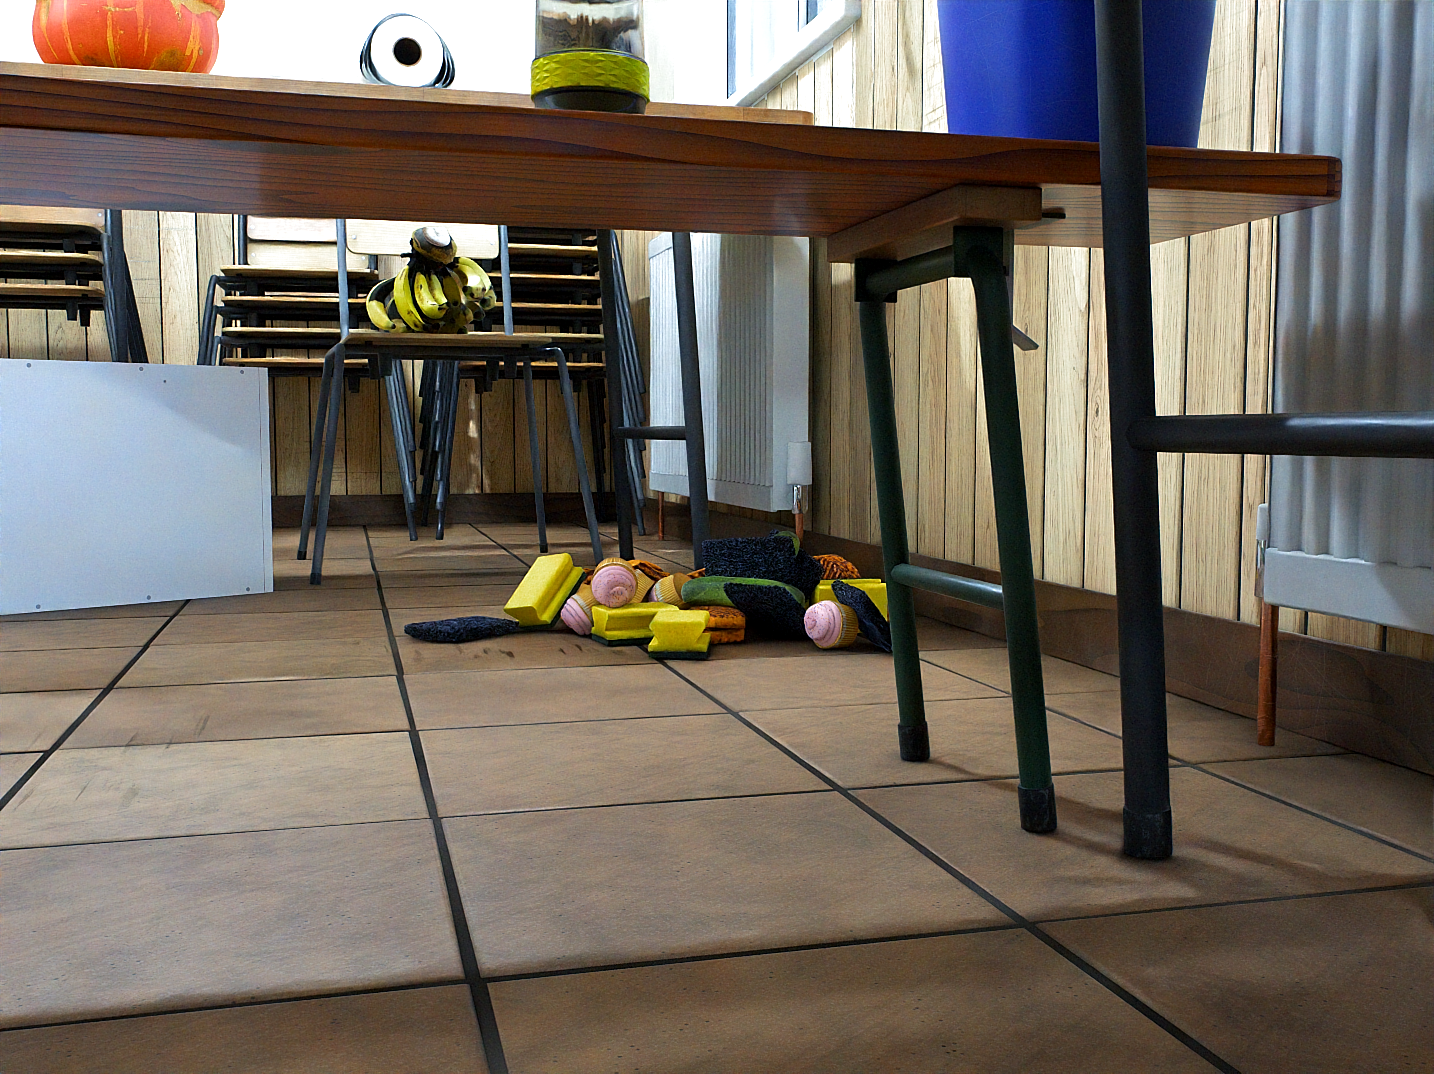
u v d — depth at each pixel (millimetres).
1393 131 1008
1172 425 828
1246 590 1342
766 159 847
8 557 2095
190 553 2287
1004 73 983
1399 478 1016
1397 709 1145
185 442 2272
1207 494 1399
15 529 2100
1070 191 931
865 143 863
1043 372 1720
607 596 1798
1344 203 1065
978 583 1003
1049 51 963
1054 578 1703
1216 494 1385
